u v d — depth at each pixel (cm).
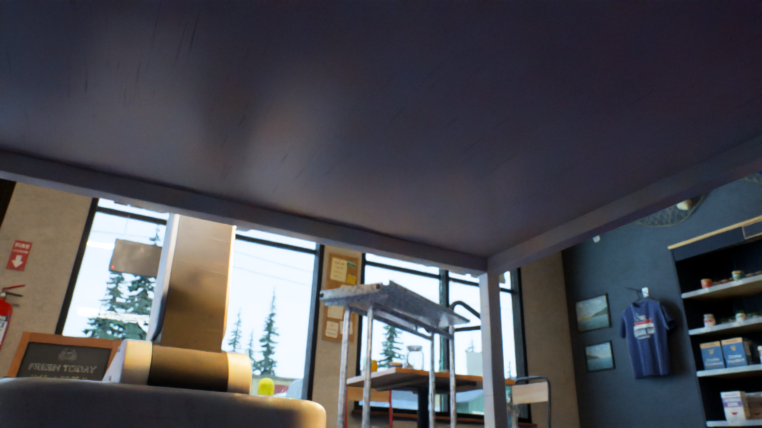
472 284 534.0
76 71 61.4
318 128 70.4
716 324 427.4
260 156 77.6
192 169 82.0
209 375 83.2
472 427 469.0
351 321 450.2
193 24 54.0
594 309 538.0
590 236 92.3
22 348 314.4
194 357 84.2
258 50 57.1
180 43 56.6
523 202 88.4
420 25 53.0
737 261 423.6
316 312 439.4
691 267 438.9
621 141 70.7
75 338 327.0
